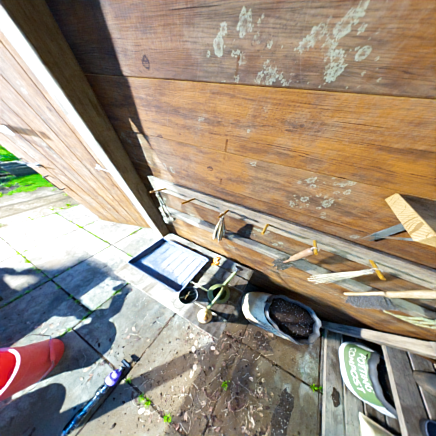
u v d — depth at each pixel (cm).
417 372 64.3
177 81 26.9
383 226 30.9
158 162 49.4
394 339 64.6
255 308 87.7
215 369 87.4
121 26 24.0
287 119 23.9
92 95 35.6
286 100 22.1
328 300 80.0
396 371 65.2
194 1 18.5
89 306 106.4
